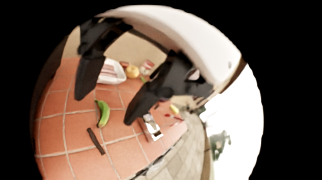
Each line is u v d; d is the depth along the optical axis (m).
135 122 0.250
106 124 0.181
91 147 0.128
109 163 0.136
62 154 0.070
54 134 0.070
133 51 0.398
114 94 0.254
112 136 0.176
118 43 0.282
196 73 0.644
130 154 0.180
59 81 0.103
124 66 0.375
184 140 2.271
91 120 0.157
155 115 0.350
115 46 0.297
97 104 0.190
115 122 0.202
